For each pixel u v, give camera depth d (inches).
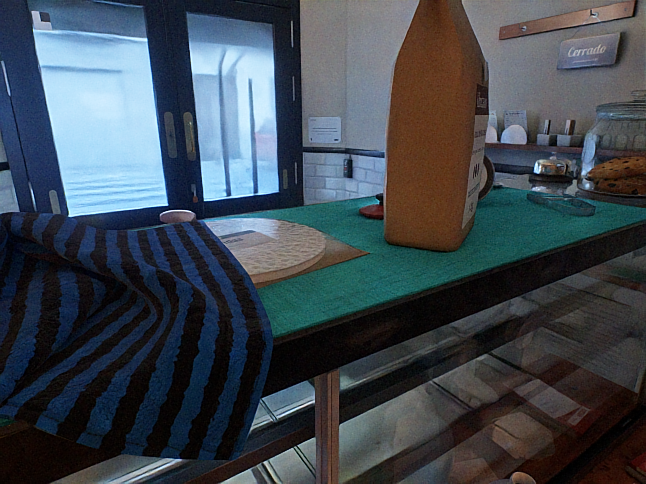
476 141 18.15
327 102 132.35
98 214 111.08
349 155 132.23
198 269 14.75
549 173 37.08
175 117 115.66
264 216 25.04
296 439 15.41
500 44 83.93
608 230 21.58
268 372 11.65
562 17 72.92
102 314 12.46
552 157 37.73
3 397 8.45
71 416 8.57
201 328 10.50
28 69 95.83
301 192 144.20
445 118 16.61
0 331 10.72
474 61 16.12
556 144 75.83
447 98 16.37
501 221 23.53
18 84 95.51
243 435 10.43
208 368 10.03
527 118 81.74
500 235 20.82
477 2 86.68
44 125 99.99
